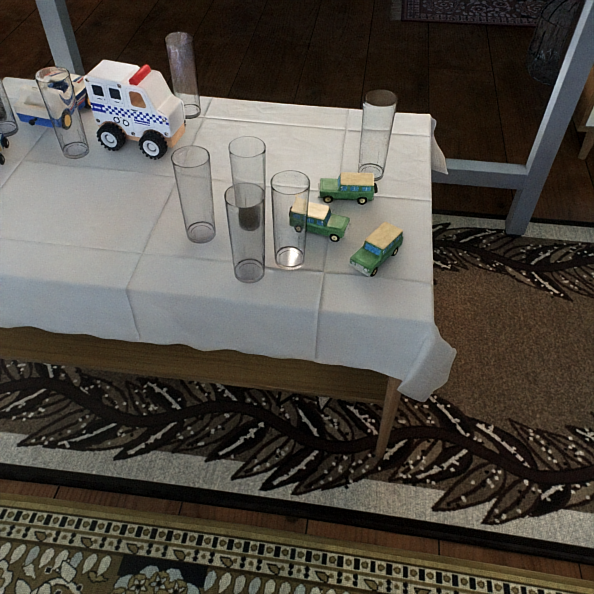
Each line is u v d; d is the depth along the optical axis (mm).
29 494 1218
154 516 1180
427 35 2654
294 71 2433
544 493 1219
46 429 1310
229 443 1286
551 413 1345
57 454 1270
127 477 1234
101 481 1230
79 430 1308
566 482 1236
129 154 1202
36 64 2438
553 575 1116
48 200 1100
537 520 1182
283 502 1199
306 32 2672
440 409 1348
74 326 1037
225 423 1319
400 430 1311
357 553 1135
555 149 1523
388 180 1151
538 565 1132
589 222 1791
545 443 1295
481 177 1611
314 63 2479
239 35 2646
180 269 981
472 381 1401
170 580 1102
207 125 1278
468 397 1371
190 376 1200
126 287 952
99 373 1409
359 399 1170
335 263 994
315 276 972
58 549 1140
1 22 2686
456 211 1826
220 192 1122
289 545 1143
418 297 942
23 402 1356
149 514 1183
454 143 2087
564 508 1199
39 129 1257
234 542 1147
